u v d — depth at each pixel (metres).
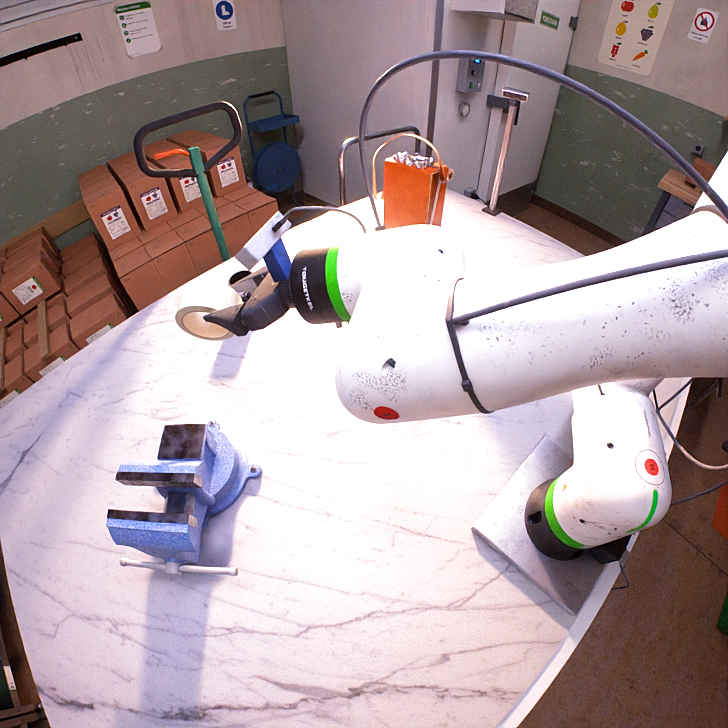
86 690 0.340
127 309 1.546
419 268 0.292
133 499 0.567
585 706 0.765
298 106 2.153
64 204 1.536
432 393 0.233
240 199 1.529
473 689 0.384
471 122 1.687
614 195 2.281
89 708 0.323
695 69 1.279
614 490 0.338
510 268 1.005
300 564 0.515
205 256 1.423
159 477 0.422
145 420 0.679
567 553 0.465
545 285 0.190
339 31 1.475
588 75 1.827
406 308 0.246
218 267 1.021
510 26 1.274
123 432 0.658
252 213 1.458
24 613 0.396
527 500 0.557
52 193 1.443
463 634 0.440
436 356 0.221
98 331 1.223
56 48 0.994
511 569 0.500
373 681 0.399
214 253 1.448
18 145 1.150
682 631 0.860
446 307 0.222
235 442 0.637
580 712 0.755
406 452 0.643
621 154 2.033
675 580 0.991
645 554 1.080
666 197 1.553
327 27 1.503
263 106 2.062
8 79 0.925
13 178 1.224
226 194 1.585
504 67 1.464
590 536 0.391
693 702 0.687
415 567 0.512
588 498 0.372
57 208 1.516
